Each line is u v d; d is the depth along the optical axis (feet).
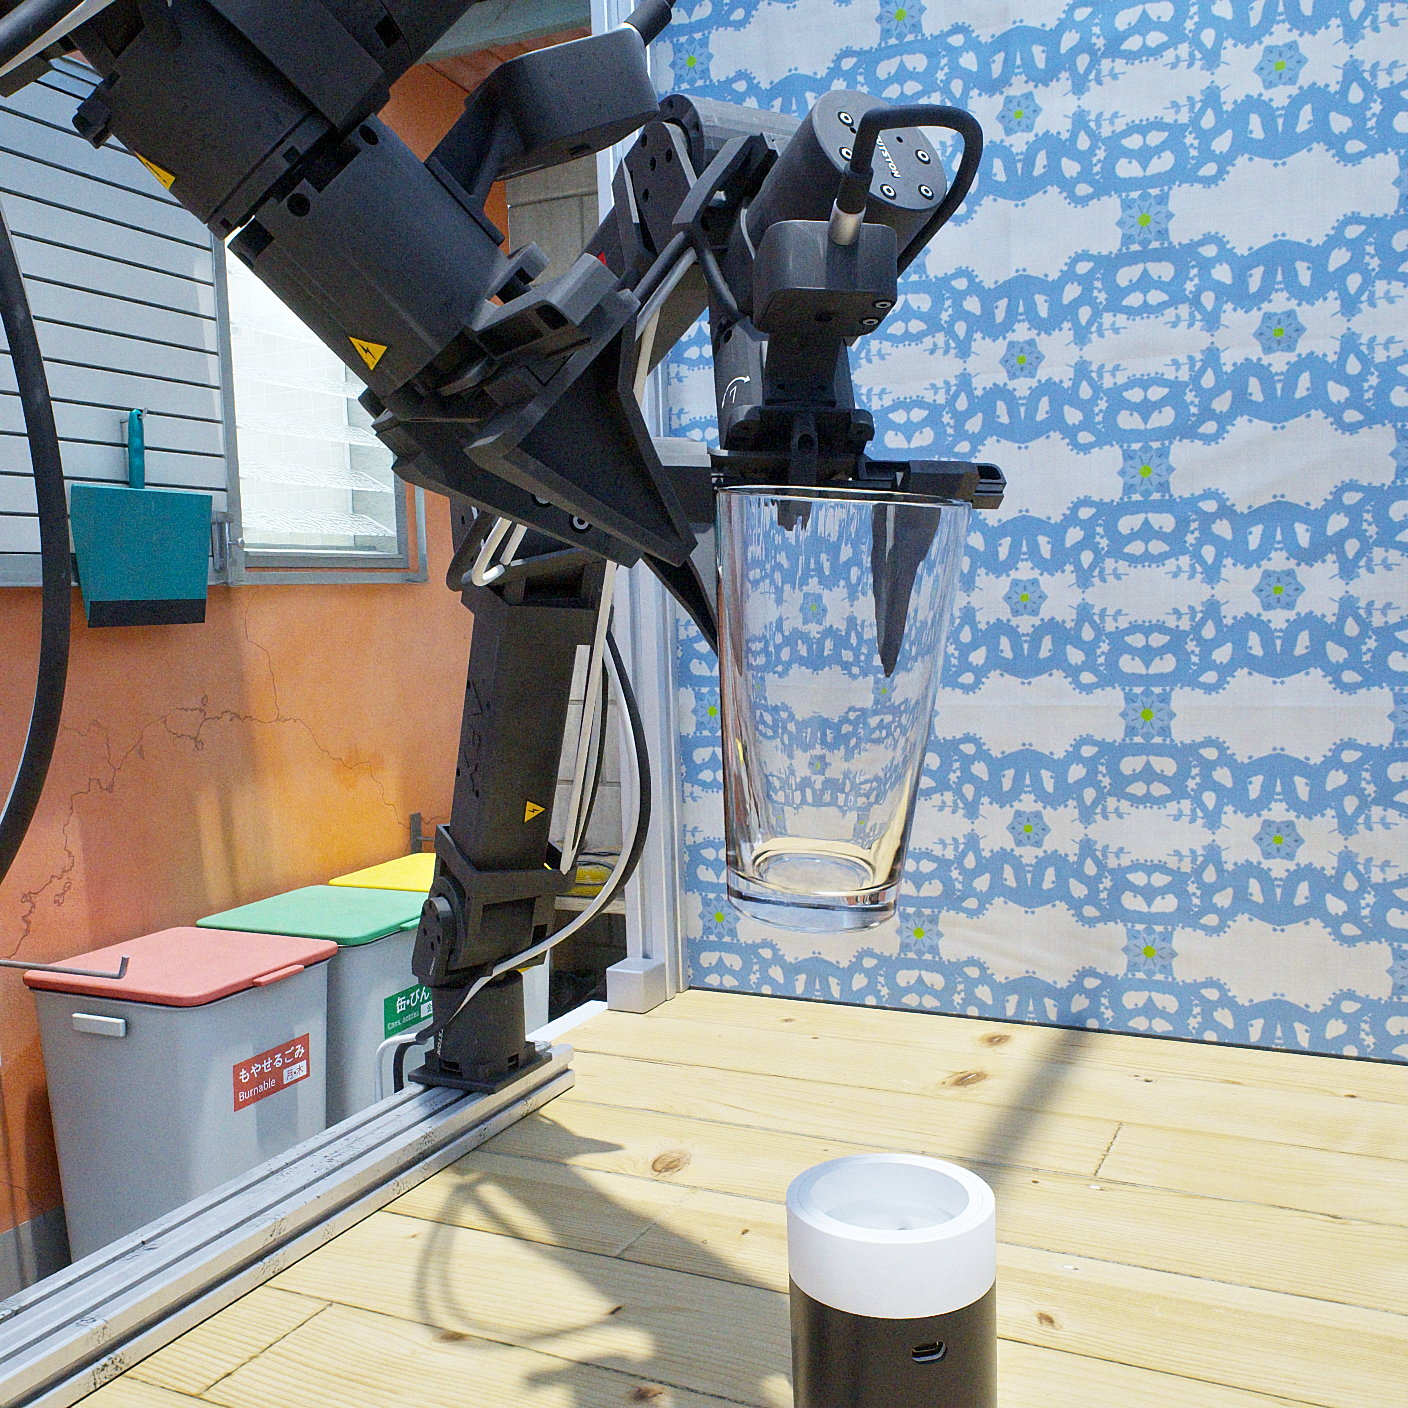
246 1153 6.735
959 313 3.508
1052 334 3.413
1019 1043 3.451
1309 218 3.146
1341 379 3.145
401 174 1.259
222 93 1.177
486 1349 2.123
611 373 1.326
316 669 8.966
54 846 7.152
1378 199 3.083
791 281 1.574
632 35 1.366
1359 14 3.069
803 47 3.626
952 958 3.664
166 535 7.427
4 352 6.765
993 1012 3.628
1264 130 3.171
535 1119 3.052
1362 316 3.116
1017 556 3.498
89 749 7.348
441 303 1.275
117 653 7.513
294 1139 7.037
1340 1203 2.522
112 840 7.487
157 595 7.437
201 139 1.192
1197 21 3.212
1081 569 3.432
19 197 6.813
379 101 1.269
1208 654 3.320
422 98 9.983
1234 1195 2.567
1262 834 3.302
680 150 1.947
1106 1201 2.558
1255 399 3.227
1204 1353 2.049
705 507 1.714
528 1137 2.951
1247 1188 2.595
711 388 3.824
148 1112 6.586
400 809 9.771
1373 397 3.121
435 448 1.462
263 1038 6.799
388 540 9.722
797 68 3.638
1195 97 3.227
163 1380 2.070
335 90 1.202
